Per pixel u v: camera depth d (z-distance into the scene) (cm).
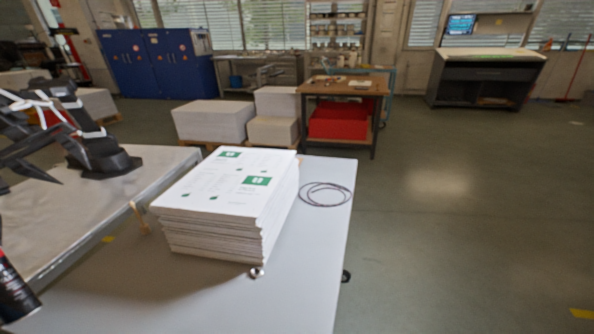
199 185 55.2
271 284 49.0
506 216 178.5
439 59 409.7
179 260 54.6
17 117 49.7
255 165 63.4
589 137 310.5
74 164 104.4
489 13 397.5
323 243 58.6
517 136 316.5
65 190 89.8
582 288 127.4
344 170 89.9
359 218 179.2
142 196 88.9
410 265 141.9
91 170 101.4
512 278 133.3
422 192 207.3
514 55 374.9
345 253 150.6
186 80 486.5
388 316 116.3
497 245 154.2
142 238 60.7
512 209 185.5
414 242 157.6
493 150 279.5
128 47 472.9
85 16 488.3
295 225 64.3
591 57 431.4
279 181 58.4
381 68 309.8
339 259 54.3
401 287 129.6
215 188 54.1
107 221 75.5
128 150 121.0
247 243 50.1
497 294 125.3
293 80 478.9
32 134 51.7
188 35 439.2
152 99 529.9
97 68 544.3
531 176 227.8
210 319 43.1
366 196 203.4
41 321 43.1
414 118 388.4
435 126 354.1
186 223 50.5
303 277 50.4
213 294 47.3
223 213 46.6
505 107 430.9
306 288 48.2
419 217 179.1
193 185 55.2
